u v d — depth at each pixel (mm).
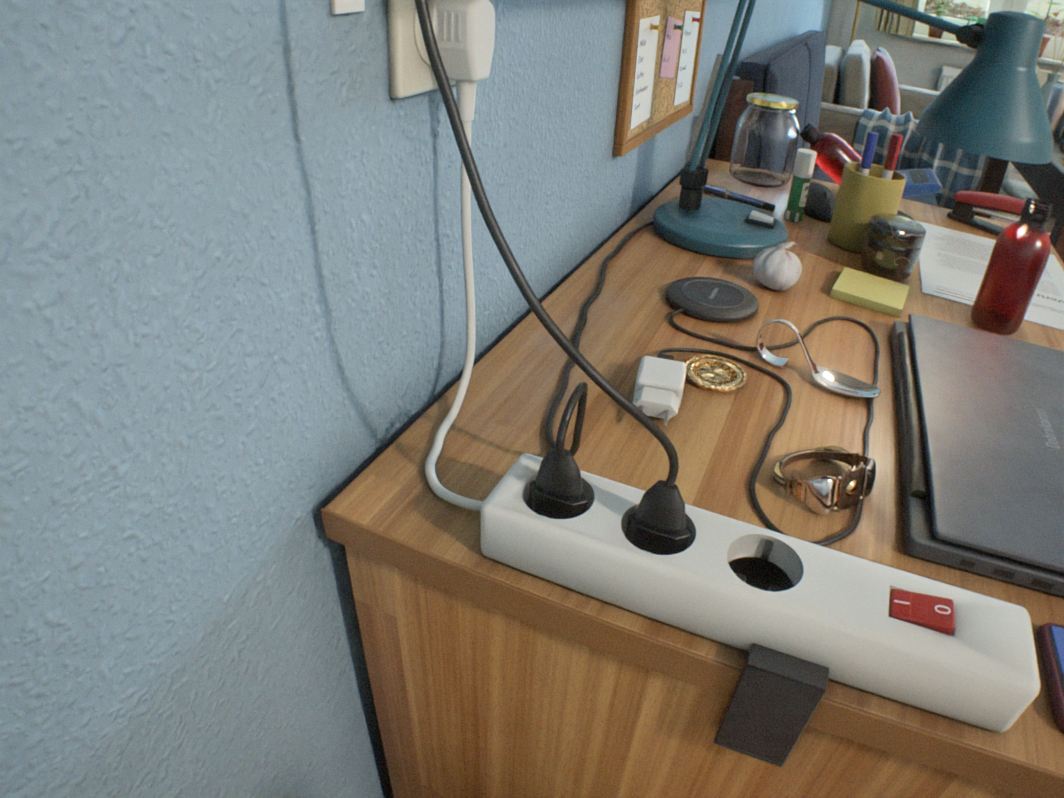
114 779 312
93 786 299
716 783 397
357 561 437
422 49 381
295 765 479
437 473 448
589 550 348
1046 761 284
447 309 521
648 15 743
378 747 613
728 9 1170
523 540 364
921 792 329
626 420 508
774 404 535
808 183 890
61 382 244
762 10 1528
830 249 837
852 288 713
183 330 295
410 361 491
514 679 428
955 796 320
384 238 421
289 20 298
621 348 597
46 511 249
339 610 487
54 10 200
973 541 375
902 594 320
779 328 645
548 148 611
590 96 670
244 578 378
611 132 757
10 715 250
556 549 357
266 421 364
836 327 655
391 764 587
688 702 368
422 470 450
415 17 367
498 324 615
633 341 608
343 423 433
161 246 271
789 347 615
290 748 467
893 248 734
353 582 452
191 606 342
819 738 340
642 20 725
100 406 263
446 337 531
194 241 287
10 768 254
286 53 303
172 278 281
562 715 427
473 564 384
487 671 437
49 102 209
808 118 1939
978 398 509
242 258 317
